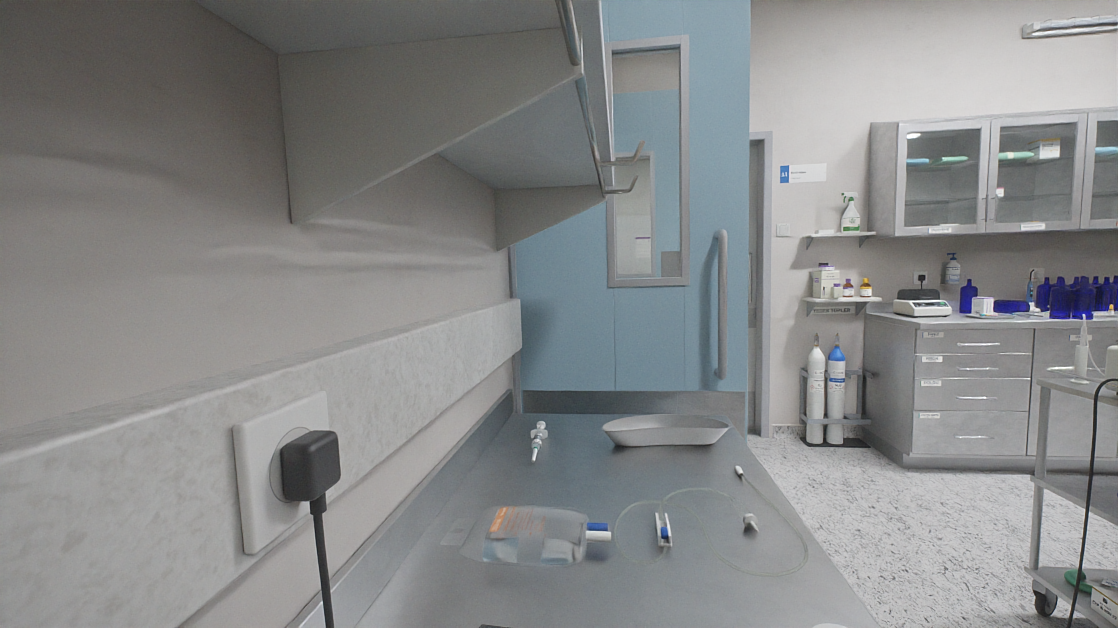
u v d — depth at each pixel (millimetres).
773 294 3327
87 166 252
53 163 237
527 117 575
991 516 2298
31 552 189
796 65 3165
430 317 704
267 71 384
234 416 290
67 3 245
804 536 597
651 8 1156
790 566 539
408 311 631
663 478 773
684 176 1181
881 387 3067
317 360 372
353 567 465
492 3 329
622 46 1170
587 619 467
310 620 400
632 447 911
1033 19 2970
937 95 3078
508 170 873
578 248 1236
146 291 283
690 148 1176
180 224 305
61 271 240
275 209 390
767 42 3174
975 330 2653
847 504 2453
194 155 316
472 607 489
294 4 323
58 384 238
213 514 274
